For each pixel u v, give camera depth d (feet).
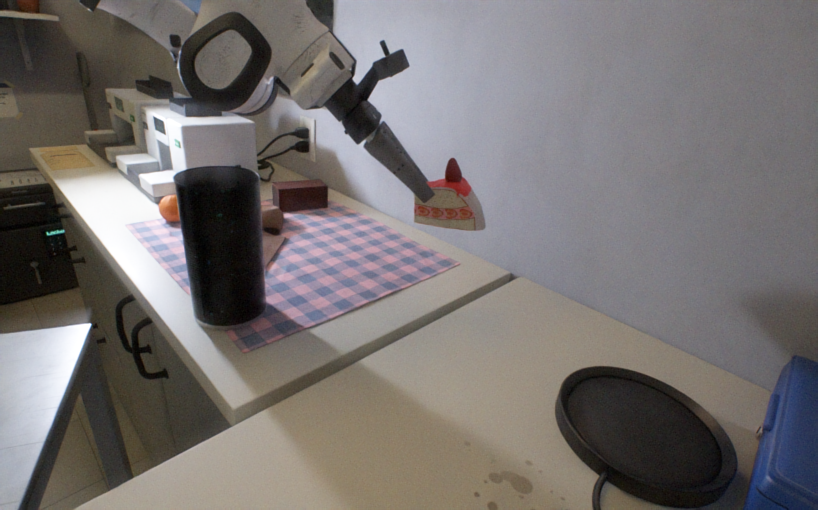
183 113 3.376
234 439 1.448
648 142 2.042
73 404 2.243
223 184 1.978
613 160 2.172
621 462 1.445
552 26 2.218
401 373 1.812
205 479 1.311
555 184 2.421
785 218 1.761
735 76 1.760
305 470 1.369
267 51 1.666
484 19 2.473
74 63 7.125
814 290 1.754
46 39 6.786
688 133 1.921
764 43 1.675
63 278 7.089
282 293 2.267
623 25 1.994
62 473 4.387
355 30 3.226
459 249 2.984
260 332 1.959
